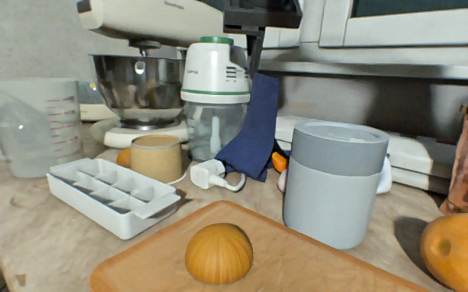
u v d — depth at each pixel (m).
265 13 0.297
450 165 0.352
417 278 0.215
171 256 0.202
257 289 0.174
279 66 0.618
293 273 0.190
